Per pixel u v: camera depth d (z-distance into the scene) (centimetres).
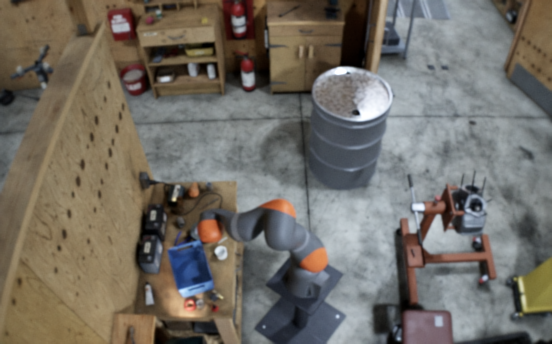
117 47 463.8
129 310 226.6
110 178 211.0
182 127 447.7
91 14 186.1
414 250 285.7
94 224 188.5
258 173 407.7
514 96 466.1
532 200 375.7
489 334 300.8
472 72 492.5
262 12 435.8
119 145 225.1
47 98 162.2
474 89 473.3
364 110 334.5
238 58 481.7
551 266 272.3
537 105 456.7
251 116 453.7
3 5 405.7
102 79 200.5
